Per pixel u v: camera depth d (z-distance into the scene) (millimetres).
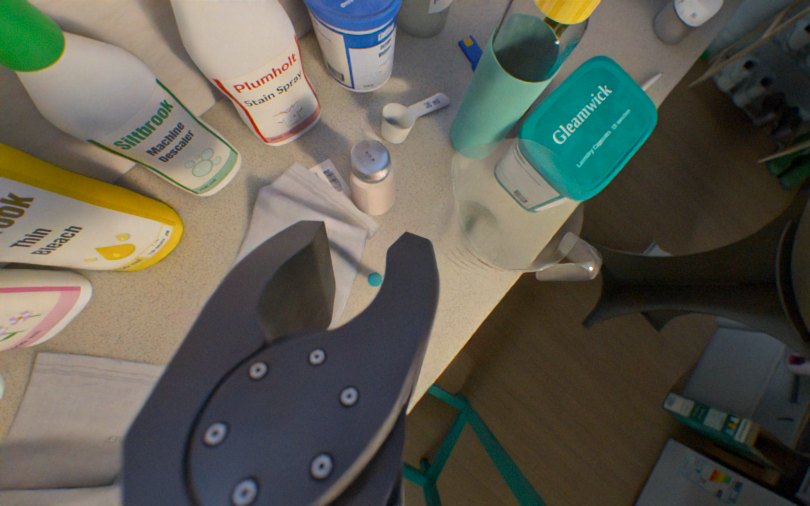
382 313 94
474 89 270
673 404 1313
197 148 260
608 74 305
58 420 274
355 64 312
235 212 323
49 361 277
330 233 318
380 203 306
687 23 416
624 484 1281
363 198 292
